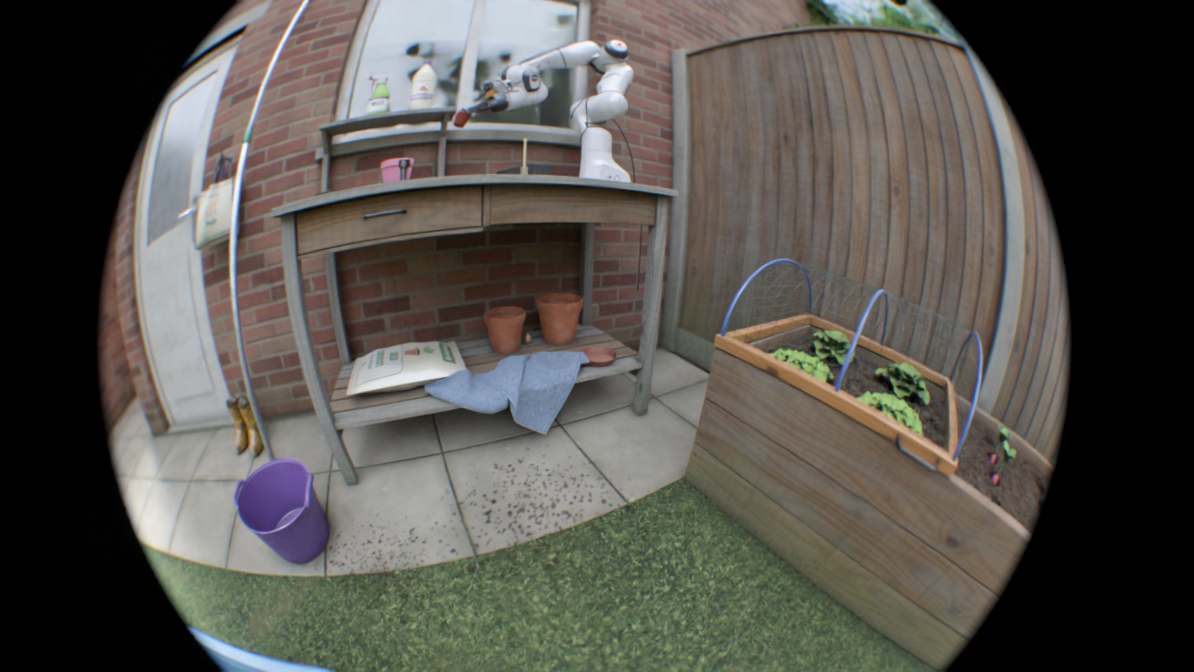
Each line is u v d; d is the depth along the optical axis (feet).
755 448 2.354
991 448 0.865
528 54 6.827
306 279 3.140
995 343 1.109
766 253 4.191
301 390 3.486
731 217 4.621
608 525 2.646
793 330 3.201
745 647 1.331
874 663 0.594
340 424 2.478
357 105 5.433
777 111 3.243
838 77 2.113
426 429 3.769
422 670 1.102
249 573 1.053
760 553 2.166
